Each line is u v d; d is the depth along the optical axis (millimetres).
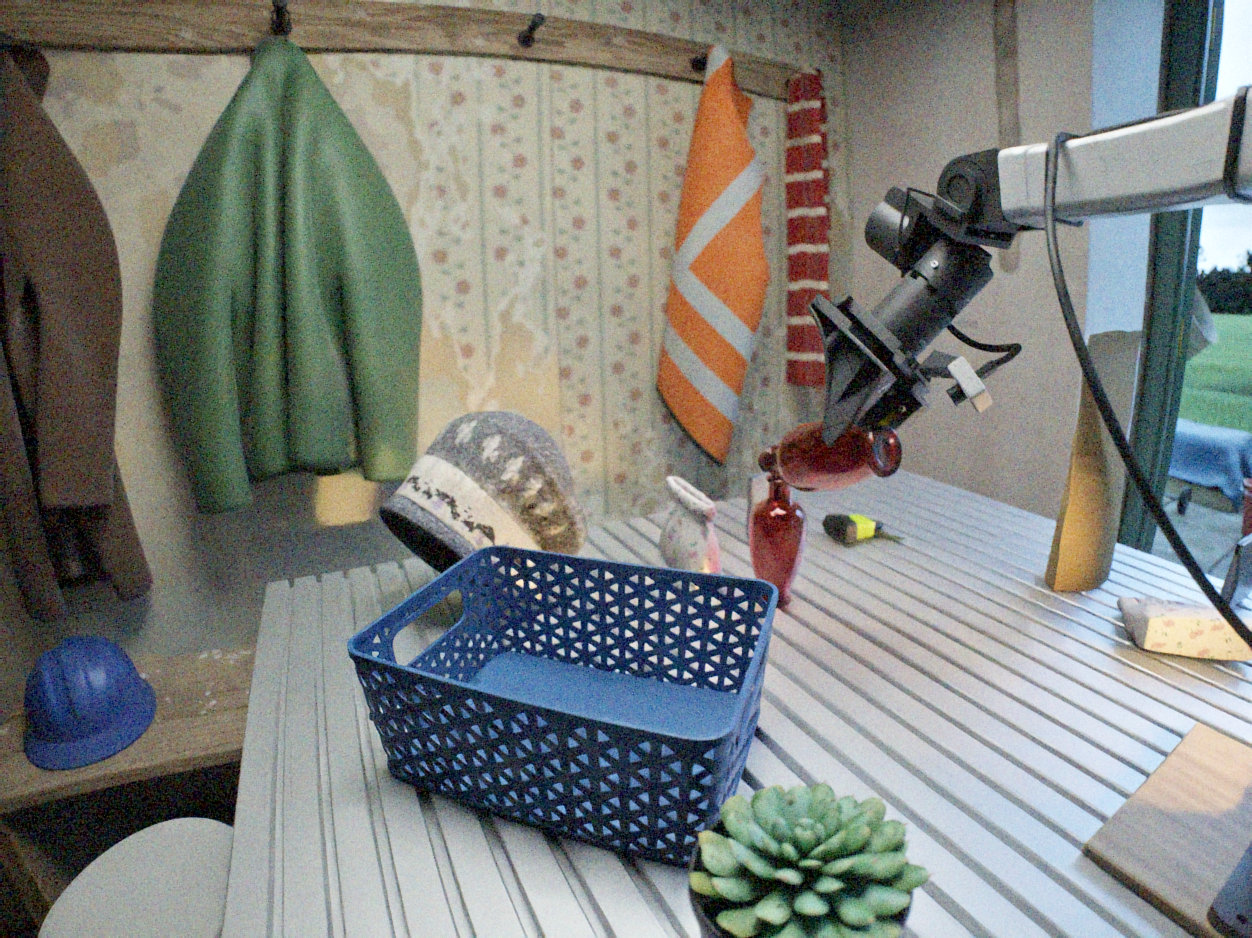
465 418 658
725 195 1248
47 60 772
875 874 234
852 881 238
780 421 1683
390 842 365
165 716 901
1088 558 640
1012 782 388
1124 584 656
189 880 627
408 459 1088
